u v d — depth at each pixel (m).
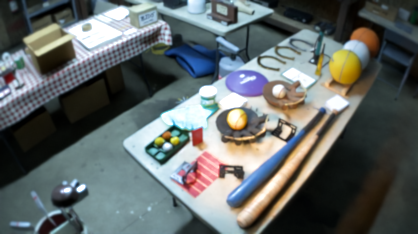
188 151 1.273
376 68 1.841
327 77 1.725
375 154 2.158
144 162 1.222
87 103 2.491
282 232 1.693
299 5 3.992
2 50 3.659
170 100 2.714
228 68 2.034
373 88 2.894
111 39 2.066
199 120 1.405
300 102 1.425
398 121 2.468
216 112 1.470
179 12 2.515
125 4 4.787
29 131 2.140
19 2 3.489
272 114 1.457
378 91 2.853
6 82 1.679
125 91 2.828
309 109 1.486
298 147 1.283
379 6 2.940
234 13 2.215
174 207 1.854
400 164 2.051
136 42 2.206
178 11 2.536
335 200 1.851
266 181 1.145
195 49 3.401
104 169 2.084
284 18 3.665
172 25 4.024
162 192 1.945
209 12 2.507
